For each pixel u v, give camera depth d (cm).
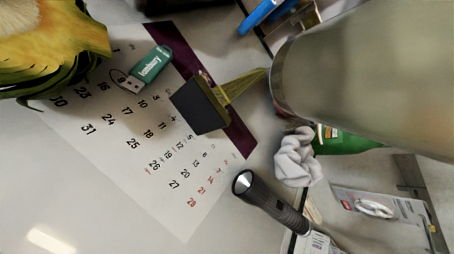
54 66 7.3
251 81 19.2
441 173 26.8
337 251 59.0
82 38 8.8
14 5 6.7
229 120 12.3
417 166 27.5
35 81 7.7
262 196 14.9
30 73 6.6
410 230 40.3
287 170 19.4
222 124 12.0
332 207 52.7
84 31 9.0
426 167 27.5
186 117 14.2
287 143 22.0
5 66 6.0
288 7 24.8
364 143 22.2
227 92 15.1
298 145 20.4
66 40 8.1
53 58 7.4
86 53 8.9
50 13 7.7
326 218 60.4
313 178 20.9
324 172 42.7
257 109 24.4
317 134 27.2
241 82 17.5
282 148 21.4
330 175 42.3
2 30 6.2
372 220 45.9
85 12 9.3
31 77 6.6
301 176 18.0
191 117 13.7
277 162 20.6
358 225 51.7
